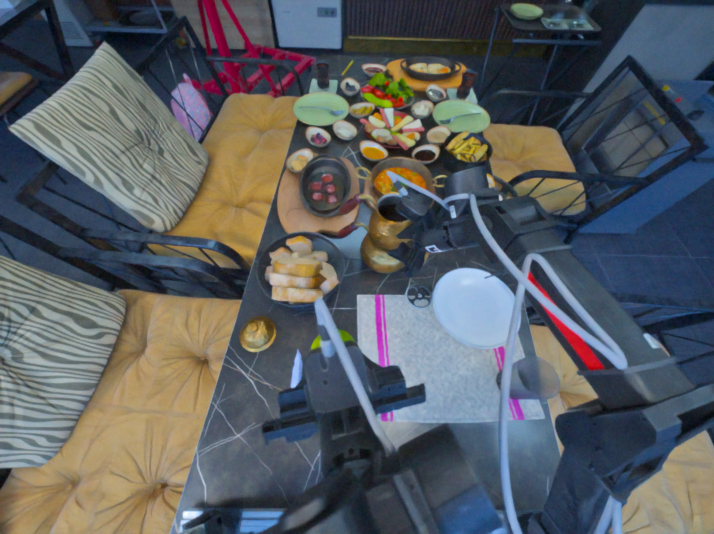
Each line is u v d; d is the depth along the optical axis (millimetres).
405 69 1207
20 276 709
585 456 272
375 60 1346
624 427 227
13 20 1513
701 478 751
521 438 574
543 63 2883
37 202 835
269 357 645
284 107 1568
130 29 2627
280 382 618
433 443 184
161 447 782
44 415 712
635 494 735
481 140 969
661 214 1878
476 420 585
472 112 1129
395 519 158
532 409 597
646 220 1602
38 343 719
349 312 703
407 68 1219
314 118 1094
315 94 1149
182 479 735
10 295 683
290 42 2815
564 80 1670
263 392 608
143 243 978
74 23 2682
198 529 367
